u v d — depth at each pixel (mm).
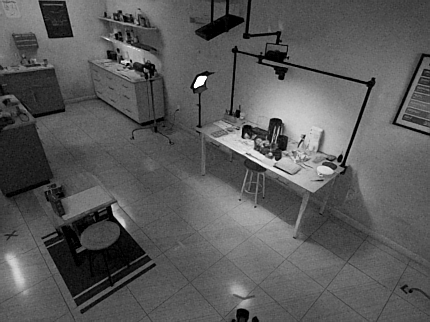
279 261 2795
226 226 3164
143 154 4398
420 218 2699
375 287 2602
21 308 2255
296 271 2704
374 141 2756
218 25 2159
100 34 5851
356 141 2889
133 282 2507
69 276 2515
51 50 5365
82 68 5890
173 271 2627
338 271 2731
